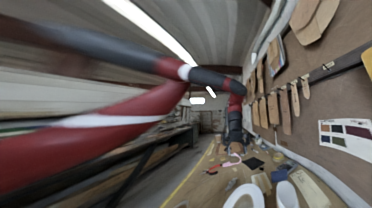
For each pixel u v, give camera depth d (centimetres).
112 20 129.9
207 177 42.5
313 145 43.1
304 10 38.0
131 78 267.7
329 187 34.5
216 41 148.2
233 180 36.7
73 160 30.7
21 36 152.0
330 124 34.6
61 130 30.0
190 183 41.8
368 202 26.7
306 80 43.4
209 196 34.2
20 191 100.4
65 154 29.8
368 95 23.4
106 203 152.6
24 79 135.7
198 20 110.4
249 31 140.6
